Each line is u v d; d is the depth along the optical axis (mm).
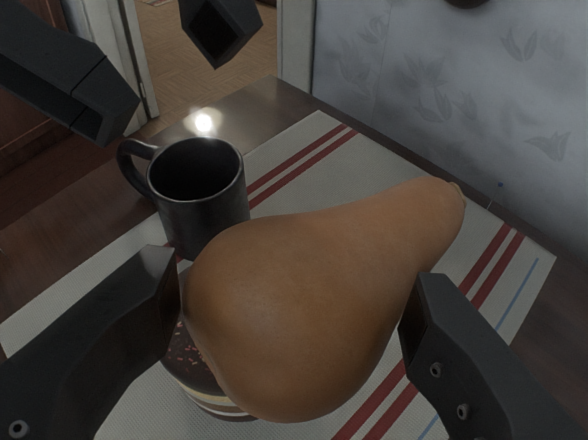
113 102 93
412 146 576
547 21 338
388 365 272
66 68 87
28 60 82
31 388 70
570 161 406
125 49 1386
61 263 319
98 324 88
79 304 92
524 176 465
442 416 101
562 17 324
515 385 83
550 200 454
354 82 584
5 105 1280
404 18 460
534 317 294
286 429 243
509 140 454
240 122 443
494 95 435
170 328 115
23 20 81
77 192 373
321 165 399
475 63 429
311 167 397
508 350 92
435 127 526
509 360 89
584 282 314
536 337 283
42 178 1459
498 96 432
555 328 287
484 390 84
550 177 437
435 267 324
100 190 375
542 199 462
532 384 83
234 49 128
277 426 244
